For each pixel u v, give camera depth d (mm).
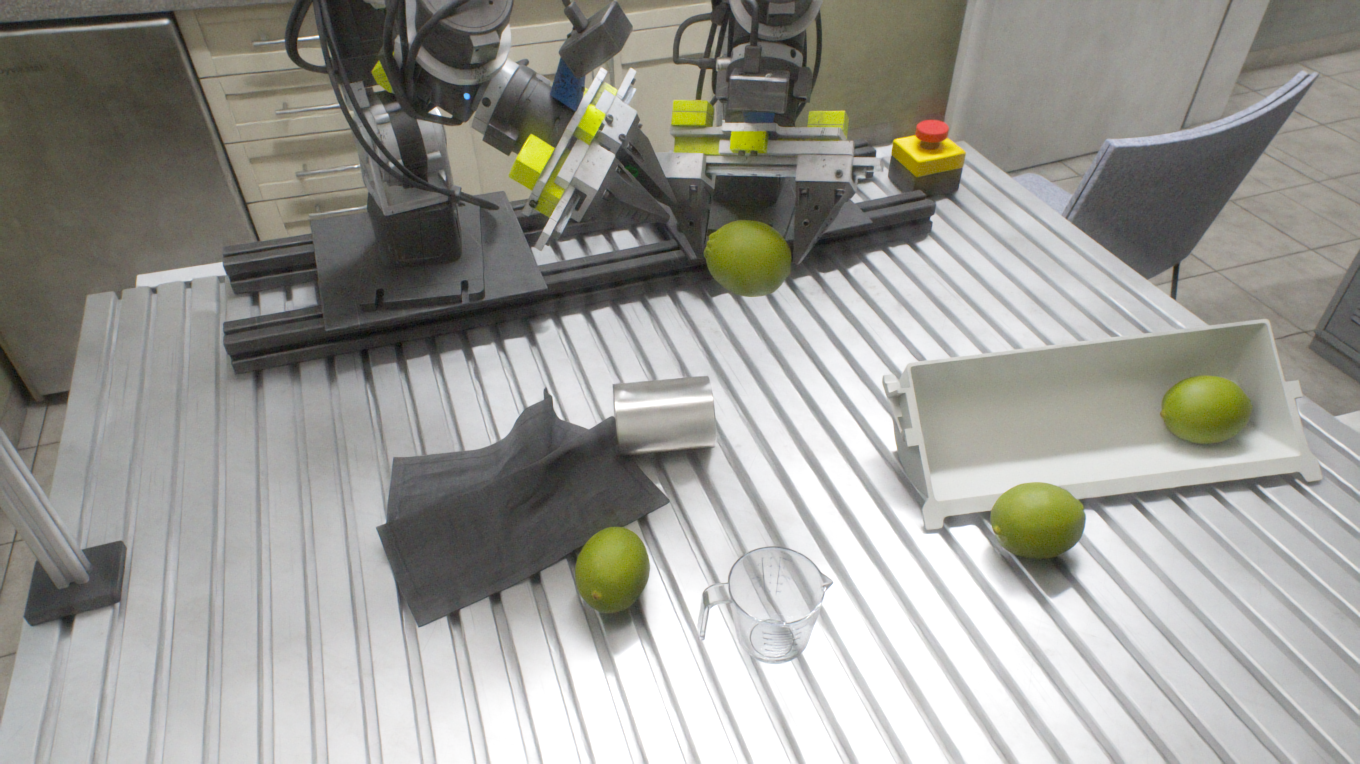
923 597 778
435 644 751
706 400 867
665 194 774
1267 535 829
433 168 989
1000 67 2932
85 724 710
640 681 723
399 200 1007
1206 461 871
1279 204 3014
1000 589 784
